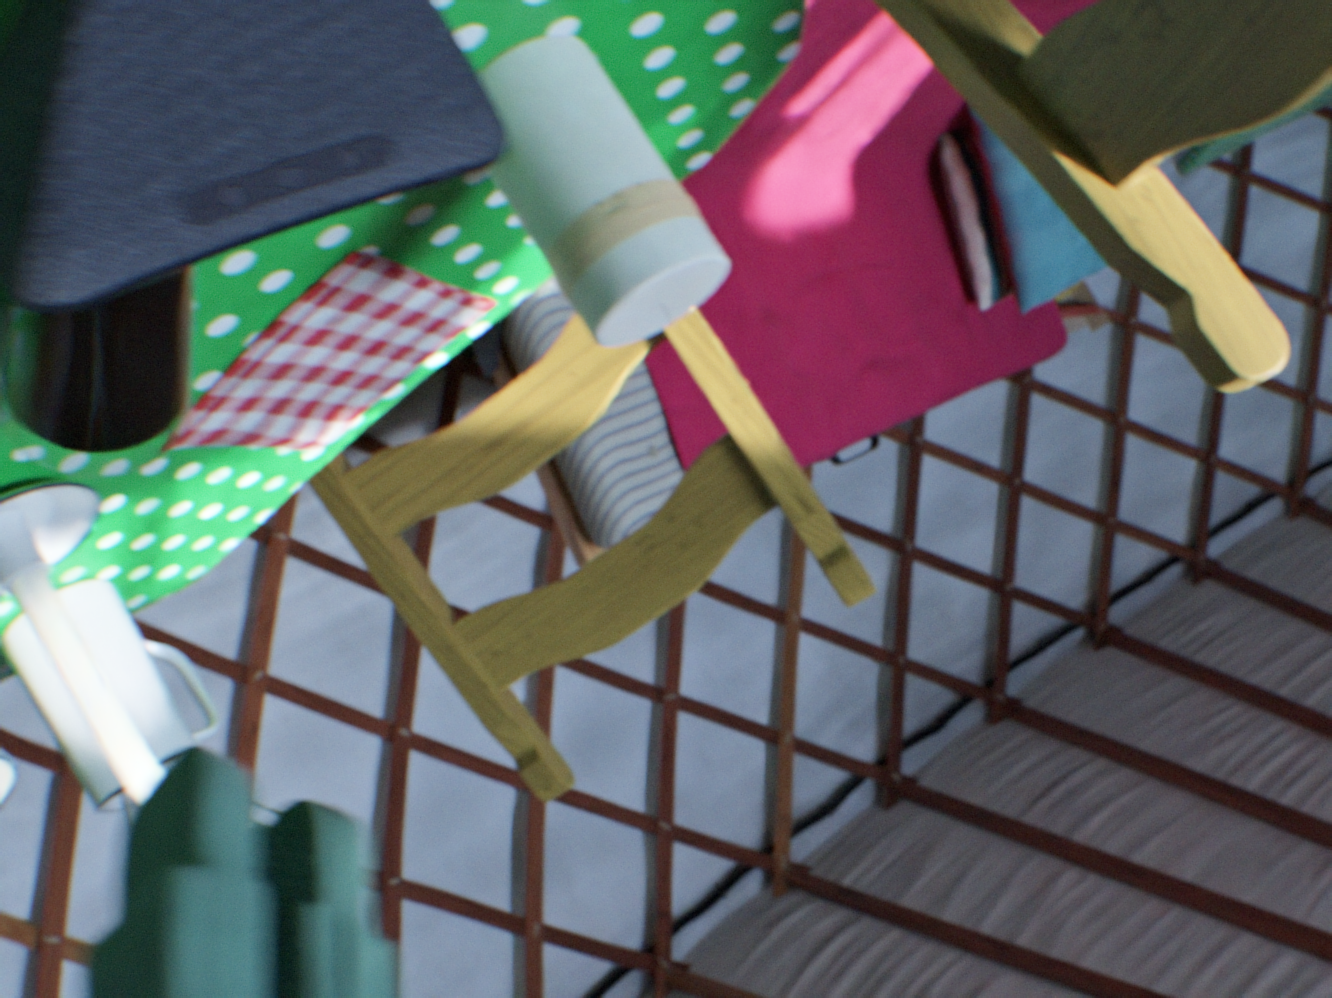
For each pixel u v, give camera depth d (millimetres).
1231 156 3160
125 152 193
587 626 1125
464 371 2436
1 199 191
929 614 3060
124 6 175
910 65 1528
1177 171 3171
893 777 2899
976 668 3116
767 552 2855
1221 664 2946
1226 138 2699
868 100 1616
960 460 3070
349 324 586
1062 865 2504
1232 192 3182
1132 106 486
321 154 230
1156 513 3296
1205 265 554
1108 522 3205
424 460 1048
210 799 144
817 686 2882
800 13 554
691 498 1080
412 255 566
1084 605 3247
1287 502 3369
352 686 2145
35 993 1447
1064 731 2874
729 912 2628
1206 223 3200
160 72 189
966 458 3077
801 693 2854
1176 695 2896
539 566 2509
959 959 2313
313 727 2059
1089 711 2966
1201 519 3277
